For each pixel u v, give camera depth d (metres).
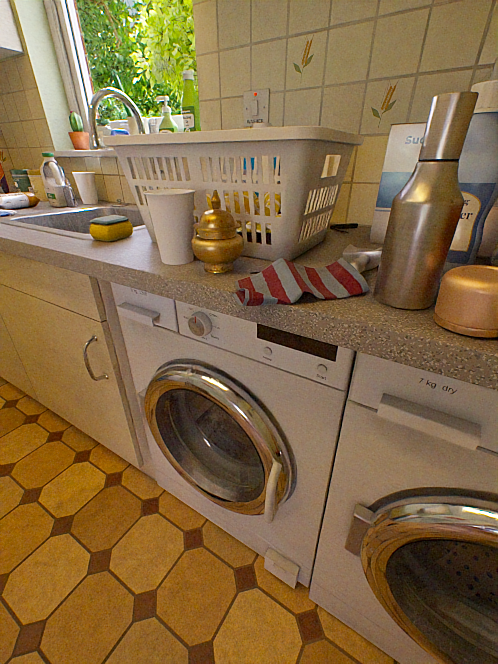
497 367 0.312
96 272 0.624
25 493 1.145
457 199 0.339
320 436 0.601
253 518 0.872
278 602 0.861
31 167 1.646
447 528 0.451
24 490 1.156
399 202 0.361
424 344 0.340
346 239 0.751
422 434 0.460
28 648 0.787
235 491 0.818
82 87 1.430
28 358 1.187
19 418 1.476
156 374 0.767
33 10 1.297
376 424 0.496
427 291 0.386
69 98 1.462
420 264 0.369
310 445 0.626
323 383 0.540
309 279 0.474
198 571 0.926
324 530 0.686
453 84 0.683
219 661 0.763
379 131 0.786
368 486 0.561
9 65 1.409
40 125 1.467
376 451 0.518
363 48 0.738
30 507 1.099
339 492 0.609
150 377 0.852
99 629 0.815
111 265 0.587
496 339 0.334
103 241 0.743
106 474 1.211
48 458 1.278
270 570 0.891
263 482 0.710
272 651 0.777
